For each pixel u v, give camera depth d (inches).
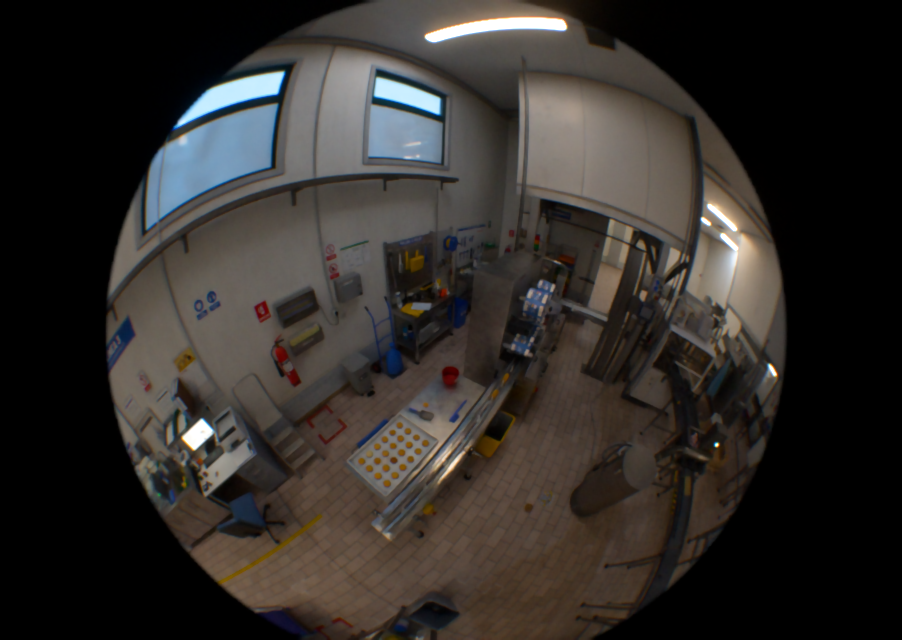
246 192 40.27
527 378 92.56
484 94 95.39
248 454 49.23
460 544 56.00
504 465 86.21
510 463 86.86
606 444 87.76
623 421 97.73
